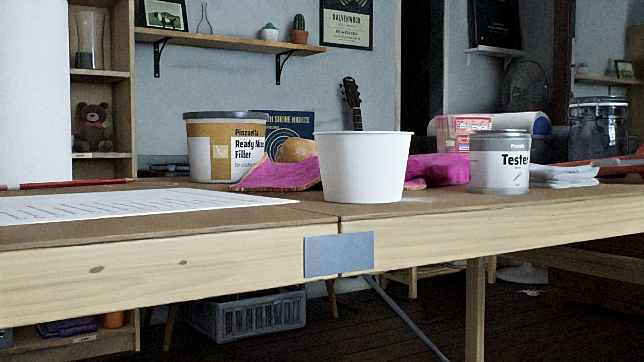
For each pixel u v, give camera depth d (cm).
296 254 39.6
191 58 264.5
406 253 44.9
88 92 238.1
